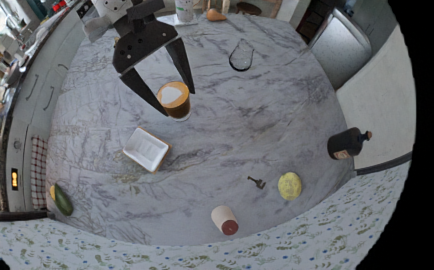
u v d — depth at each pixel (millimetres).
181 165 388
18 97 373
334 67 871
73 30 790
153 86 502
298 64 516
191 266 183
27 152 379
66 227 272
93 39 187
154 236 302
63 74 742
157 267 179
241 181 355
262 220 296
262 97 457
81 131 449
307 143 373
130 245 272
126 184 371
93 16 1027
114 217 326
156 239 297
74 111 487
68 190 357
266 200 321
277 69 506
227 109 448
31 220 188
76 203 339
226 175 367
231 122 429
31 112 465
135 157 360
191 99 470
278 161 365
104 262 161
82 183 371
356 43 468
